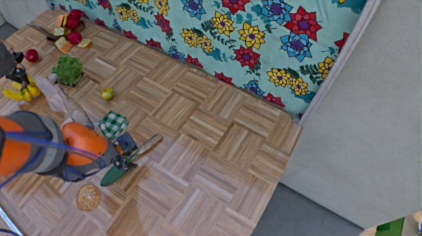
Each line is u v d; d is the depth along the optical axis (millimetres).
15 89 1135
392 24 583
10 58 826
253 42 912
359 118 915
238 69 1061
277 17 767
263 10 782
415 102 697
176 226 811
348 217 1537
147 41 1278
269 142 993
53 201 837
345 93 876
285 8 722
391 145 896
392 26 588
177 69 1204
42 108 1069
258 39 890
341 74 828
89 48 1294
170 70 1200
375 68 722
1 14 2768
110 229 796
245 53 973
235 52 990
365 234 1507
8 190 846
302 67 858
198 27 1007
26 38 1371
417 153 827
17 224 776
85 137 623
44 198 841
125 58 1246
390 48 639
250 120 1049
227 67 1075
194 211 841
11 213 797
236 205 854
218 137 1003
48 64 1231
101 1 1238
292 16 731
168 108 1076
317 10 668
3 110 1061
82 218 811
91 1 1267
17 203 821
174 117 1051
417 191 961
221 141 993
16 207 812
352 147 1055
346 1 585
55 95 1112
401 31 578
